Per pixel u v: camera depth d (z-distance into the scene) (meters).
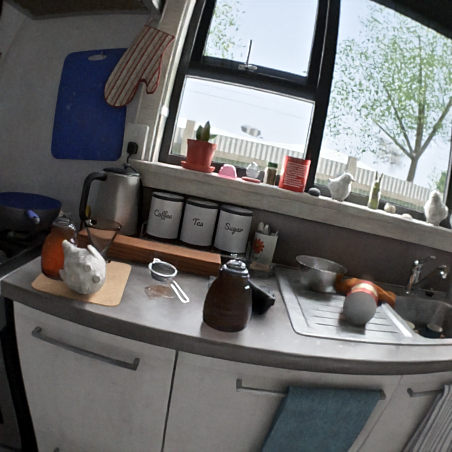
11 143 1.210
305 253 1.249
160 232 1.129
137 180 1.109
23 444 0.952
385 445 0.726
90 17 1.122
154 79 1.110
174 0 1.096
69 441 0.740
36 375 0.700
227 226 1.126
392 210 1.217
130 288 0.794
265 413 0.697
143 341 0.645
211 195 1.193
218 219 1.171
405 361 0.652
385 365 0.648
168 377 0.685
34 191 1.241
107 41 1.143
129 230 1.106
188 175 1.174
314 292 1.035
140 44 1.086
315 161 1.291
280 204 1.194
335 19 1.189
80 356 0.683
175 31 1.120
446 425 0.665
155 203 1.124
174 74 1.221
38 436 0.746
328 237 1.238
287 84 1.245
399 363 0.649
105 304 0.679
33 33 1.127
